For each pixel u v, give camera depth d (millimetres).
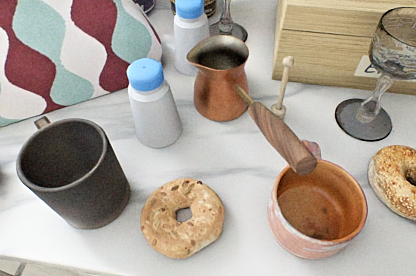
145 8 559
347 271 311
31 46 375
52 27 376
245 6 595
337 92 459
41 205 354
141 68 328
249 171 380
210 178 374
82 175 367
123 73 444
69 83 418
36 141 295
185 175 377
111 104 446
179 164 386
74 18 382
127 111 438
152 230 309
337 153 395
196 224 312
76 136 322
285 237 297
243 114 434
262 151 397
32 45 375
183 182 339
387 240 329
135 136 412
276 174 377
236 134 413
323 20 382
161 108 353
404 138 409
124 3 402
